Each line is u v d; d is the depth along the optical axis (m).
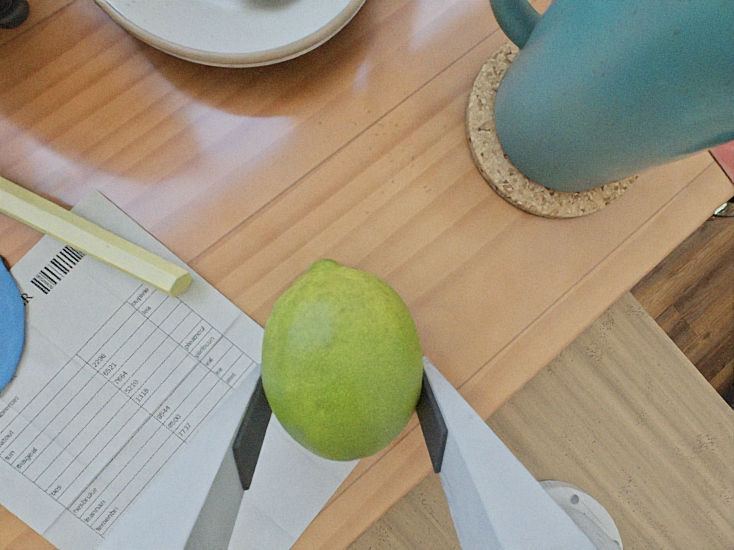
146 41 0.108
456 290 0.131
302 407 0.071
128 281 0.119
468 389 0.129
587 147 0.095
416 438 0.126
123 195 0.121
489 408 0.130
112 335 0.118
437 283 0.130
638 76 0.071
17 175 0.119
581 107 0.086
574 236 0.137
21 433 0.114
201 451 0.066
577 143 0.096
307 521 0.120
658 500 0.249
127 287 0.119
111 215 0.120
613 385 0.250
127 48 0.124
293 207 0.127
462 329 0.130
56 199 0.119
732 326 0.957
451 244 0.132
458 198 0.133
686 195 0.142
